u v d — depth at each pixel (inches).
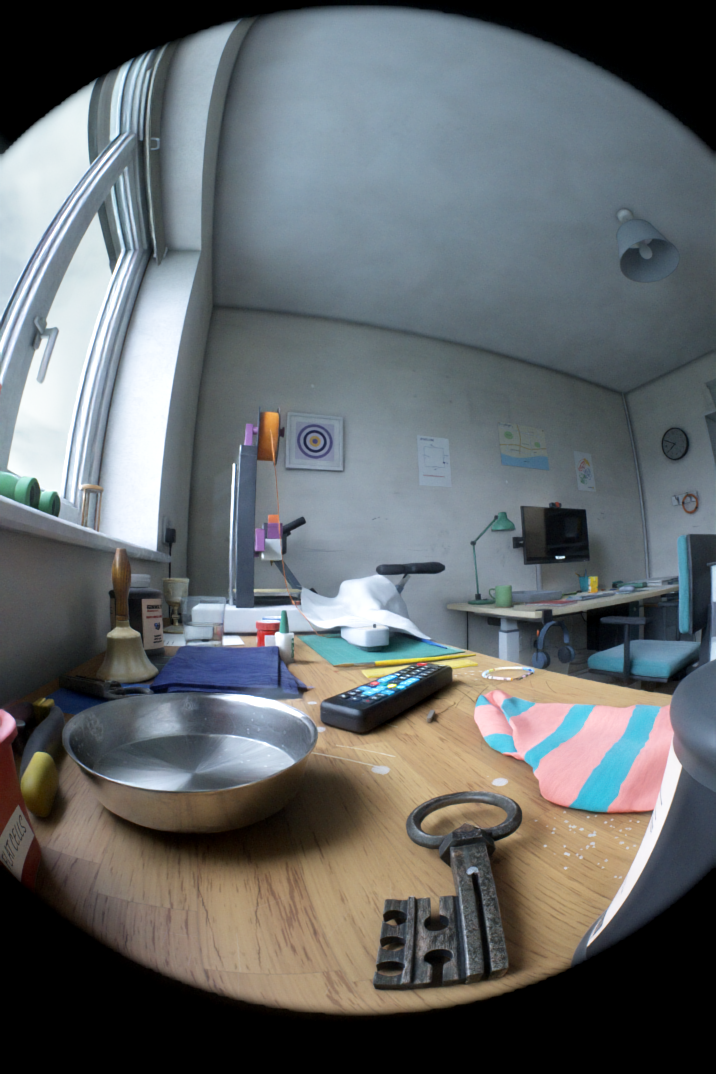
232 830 5.82
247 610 31.75
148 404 44.26
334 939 3.02
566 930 2.31
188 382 58.69
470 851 4.46
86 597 20.47
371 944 2.91
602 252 57.10
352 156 43.03
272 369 79.76
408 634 29.94
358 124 36.93
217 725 9.90
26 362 21.82
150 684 15.43
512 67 22.11
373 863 5.03
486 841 4.62
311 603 34.01
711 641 38.63
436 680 15.43
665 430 101.37
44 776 4.92
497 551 89.14
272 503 75.40
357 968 2.34
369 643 24.23
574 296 72.39
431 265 67.99
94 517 40.13
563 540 81.89
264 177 45.95
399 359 89.65
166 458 46.30
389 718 12.38
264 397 78.27
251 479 33.76
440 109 33.30
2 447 20.25
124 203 32.78
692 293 59.93
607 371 103.52
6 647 10.72
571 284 68.62
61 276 23.70
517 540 87.31
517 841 5.16
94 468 39.43
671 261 43.11
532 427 99.01
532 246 59.70
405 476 84.93
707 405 84.82
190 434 66.92
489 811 6.42
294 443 78.03
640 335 82.05
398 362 89.41
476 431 92.86
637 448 112.97
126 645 15.82
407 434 86.80
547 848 4.71
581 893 3.13
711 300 59.39
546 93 25.58
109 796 4.82
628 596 64.48
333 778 8.41
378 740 10.84
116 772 6.55
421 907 3.43
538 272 66.73
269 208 52.73
